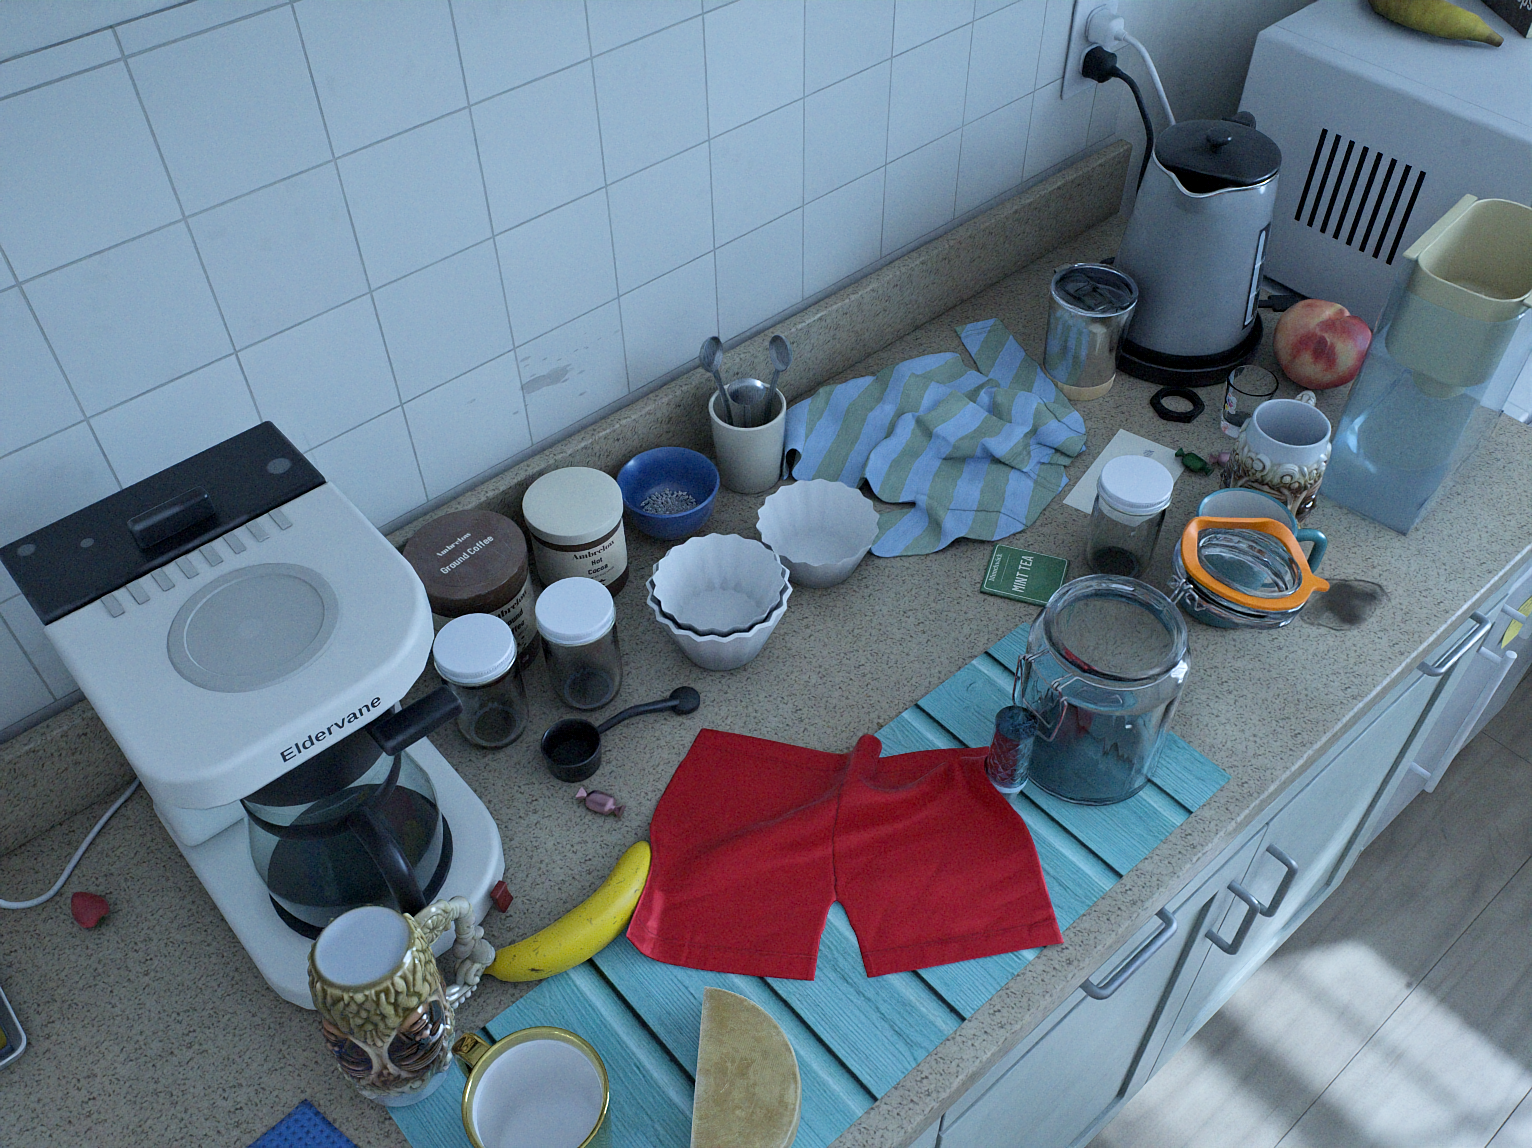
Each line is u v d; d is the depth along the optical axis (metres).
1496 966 1.928
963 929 0.975
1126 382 1.396
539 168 1.041
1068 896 0.995
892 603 1.195
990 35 1.311
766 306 1.315
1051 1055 1.225
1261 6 1.626
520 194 1.042
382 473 1.108
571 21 0.986
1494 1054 1.841
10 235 0.808
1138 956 1.085
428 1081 0.876
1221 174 1.259
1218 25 1.586
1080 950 0.968
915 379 1.356
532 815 1.051
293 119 0.886
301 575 0.810
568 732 1.089
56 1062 0.922
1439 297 1.114
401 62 0.914
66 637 0.782
